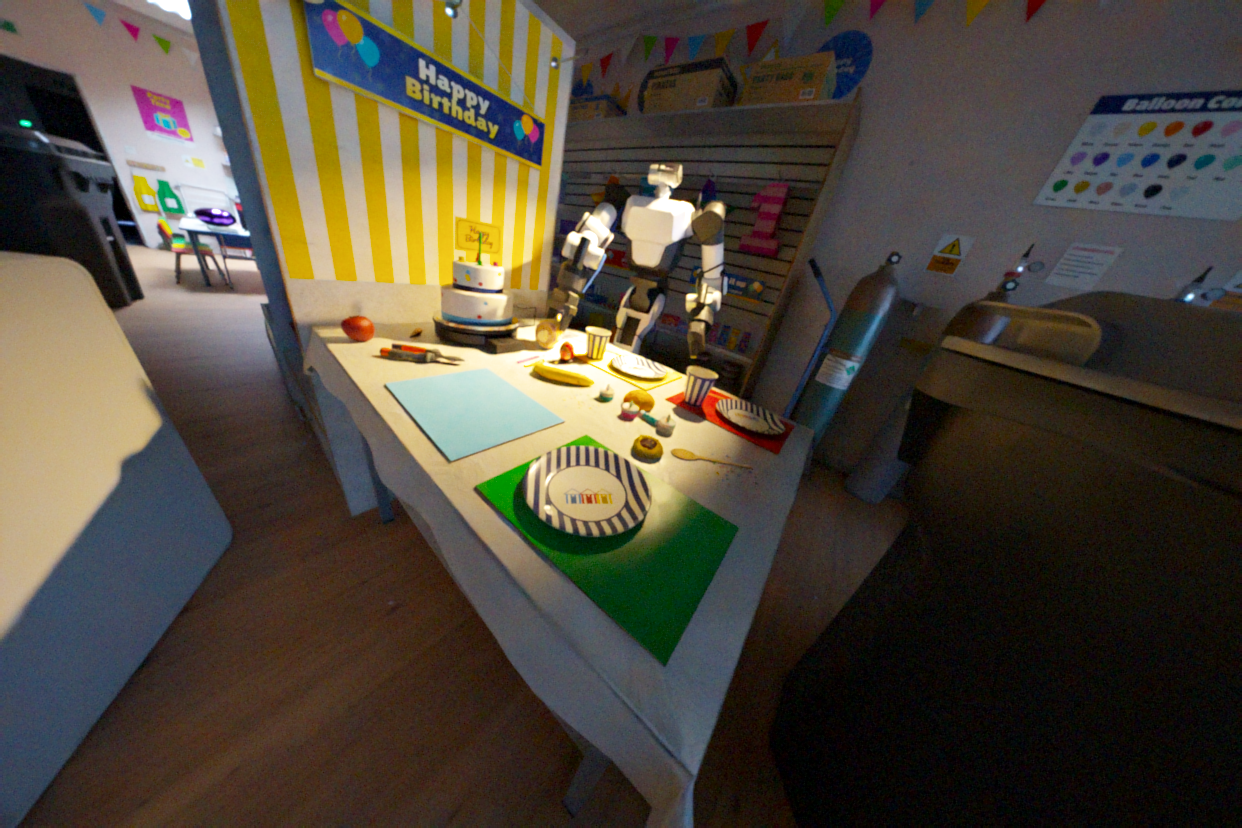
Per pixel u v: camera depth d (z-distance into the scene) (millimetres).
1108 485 290
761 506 472
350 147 686
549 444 509
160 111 3662
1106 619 280
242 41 514
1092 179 1219
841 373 1656
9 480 439
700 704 229
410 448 427
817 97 1503
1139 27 1065
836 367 1660
